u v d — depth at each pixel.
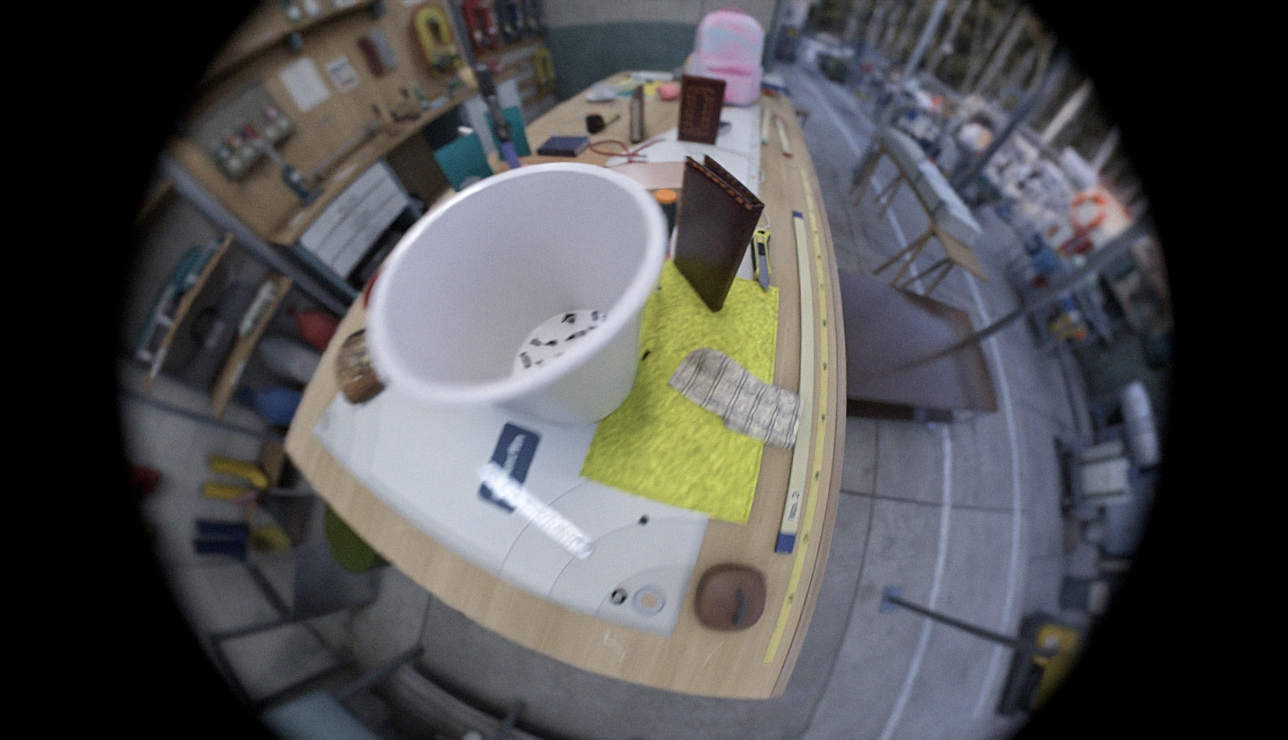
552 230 0.324
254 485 0.708
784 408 0.399
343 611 0.685
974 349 0.858
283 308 0.909
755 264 0.511
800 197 0.653
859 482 1.053
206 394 0.466
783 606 0.285
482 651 0.736
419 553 0.305
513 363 0.432
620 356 0.243
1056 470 0.872
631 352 0.276
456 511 0.339
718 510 0.346
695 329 0.462
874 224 1.865
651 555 0.325
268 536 0.436
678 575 0.313
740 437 0.388
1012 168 2.075
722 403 0.393
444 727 0.422
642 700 0.675
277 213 0.695
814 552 0.316
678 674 0.247
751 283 0.505
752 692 0.226
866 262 1.644
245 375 0.710
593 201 0.272
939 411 1.016
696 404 0.409
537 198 0.280
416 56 0.970
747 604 0.262
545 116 0.934
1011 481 0.929
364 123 0.953
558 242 0.342
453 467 0.366
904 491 1.012
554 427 0.398
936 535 0.889
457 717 0.462
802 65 6.805
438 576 0.293
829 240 0.580
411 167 1.476
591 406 0.298
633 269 0.303
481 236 0.287
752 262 0.527
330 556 0.583
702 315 0.473
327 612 0.482
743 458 0.376
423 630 0.738
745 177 0.680
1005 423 1.104
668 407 0.408
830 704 0.583
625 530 0.339
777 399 0.398
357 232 0.996
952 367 0.819
